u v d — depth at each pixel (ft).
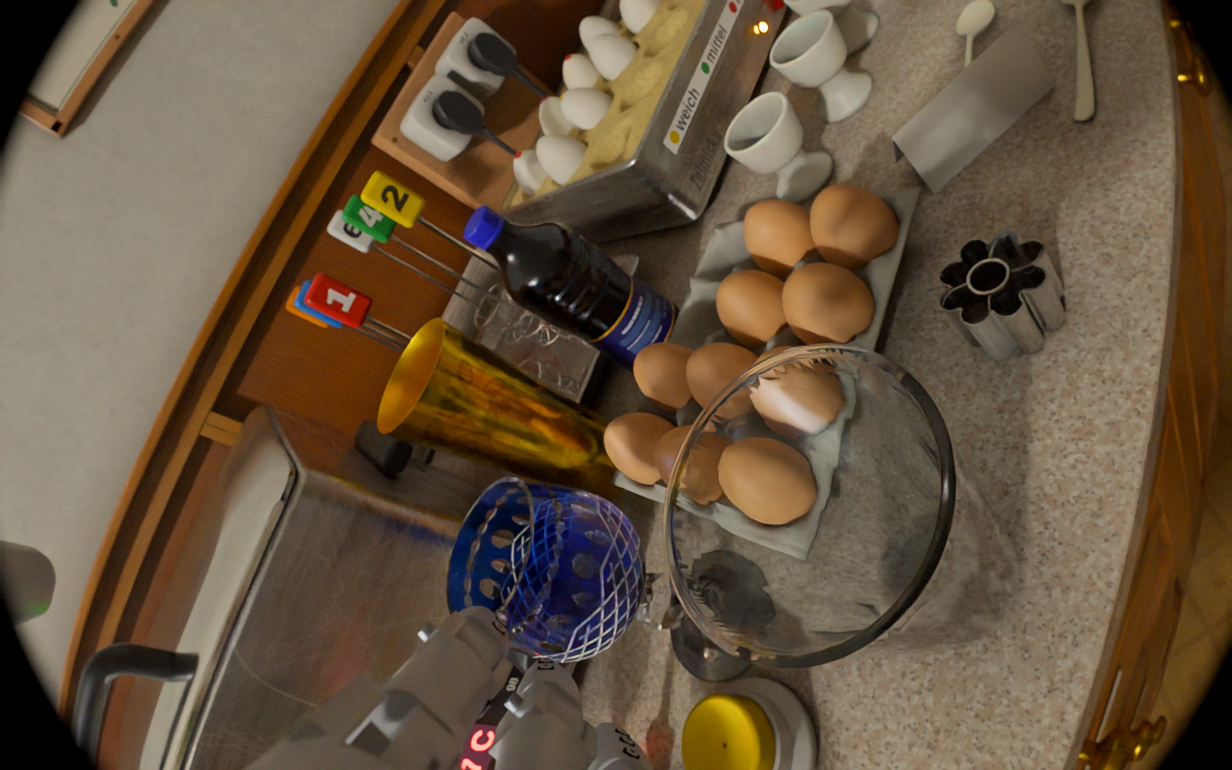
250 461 1.014
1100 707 0.967
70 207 1.628
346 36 2.107
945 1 1.185
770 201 1.047
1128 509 0.604
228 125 1.900
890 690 0.716
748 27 1.520
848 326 0.893
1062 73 0.895
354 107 2.089
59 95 1.533
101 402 1.731
